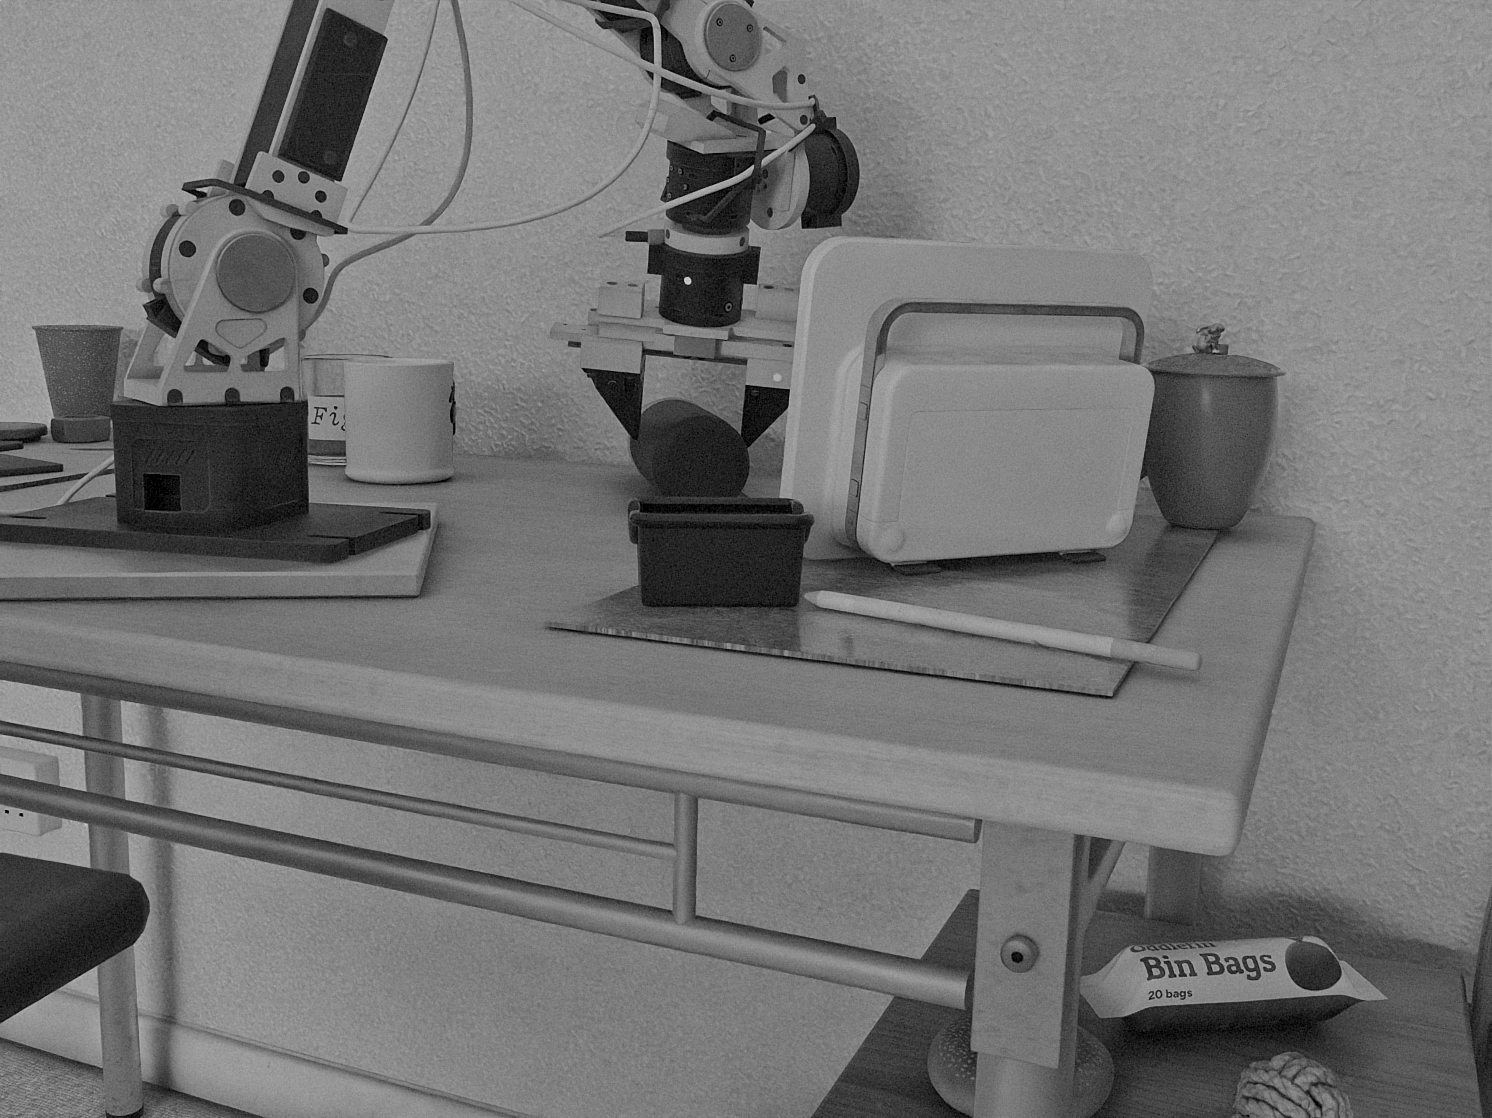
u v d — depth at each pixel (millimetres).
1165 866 1103
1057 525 857
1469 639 1089
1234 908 1186
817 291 797
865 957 605
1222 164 1105
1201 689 610
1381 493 1097
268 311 803
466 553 873
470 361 1383
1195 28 1098
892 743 530
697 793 621
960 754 520
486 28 1325
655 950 1403
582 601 750
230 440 788
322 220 807
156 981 1667
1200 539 961
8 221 1581
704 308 1006
